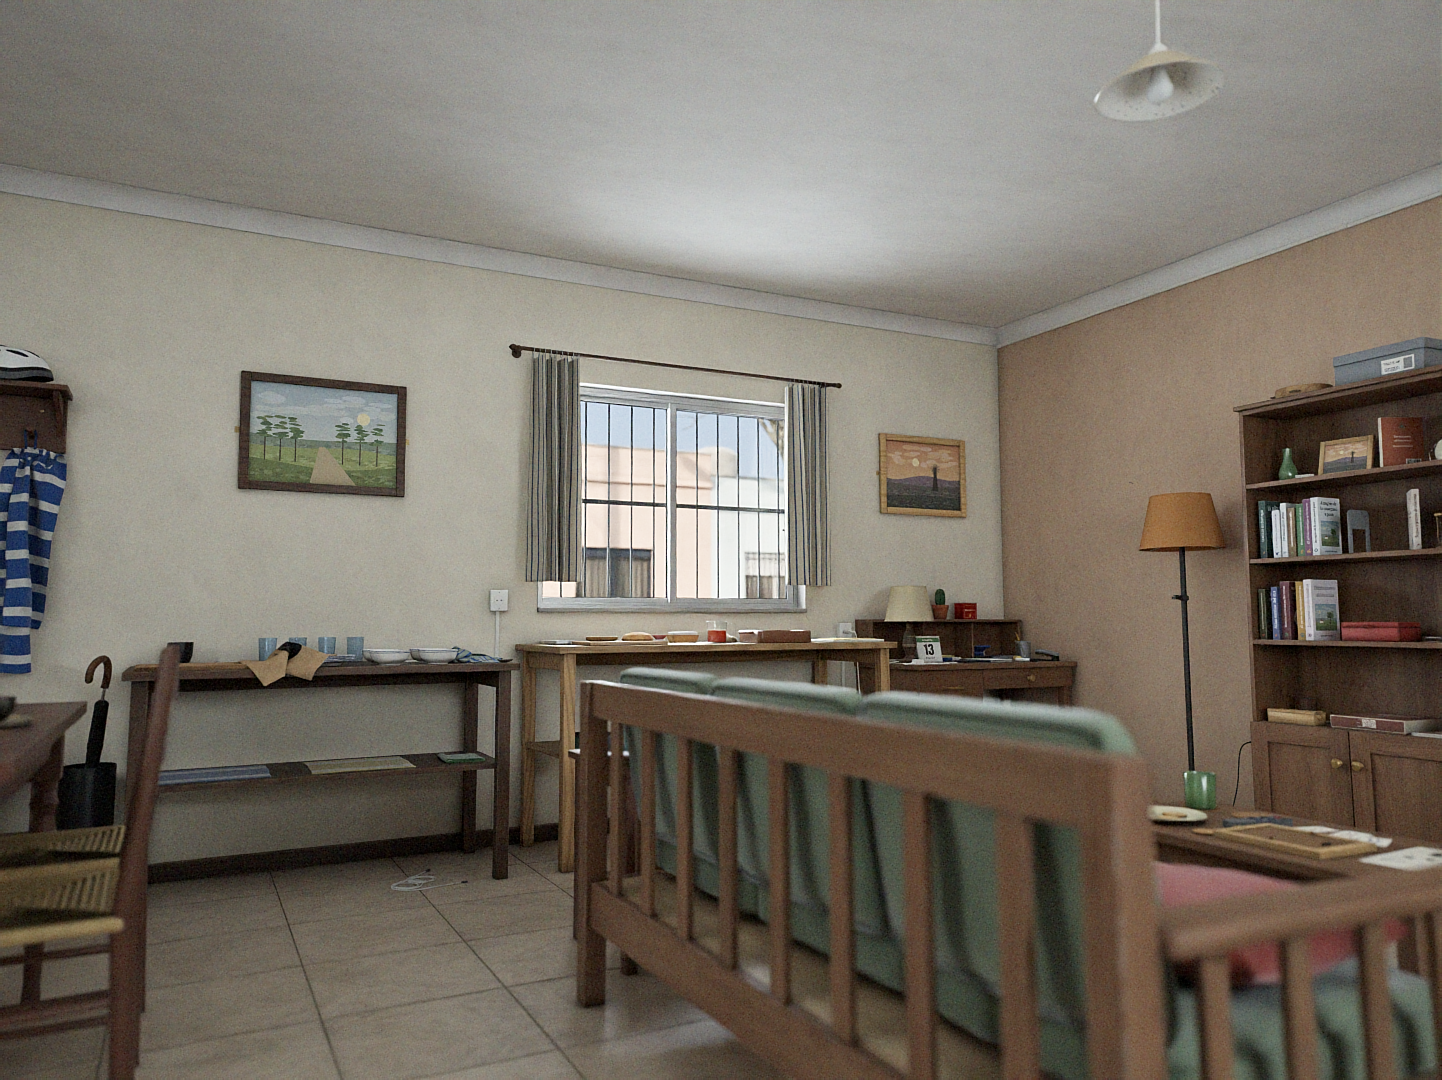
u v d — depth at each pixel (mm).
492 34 2966
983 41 3011
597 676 4766
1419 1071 1471
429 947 3114
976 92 3295
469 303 4627
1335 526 4045
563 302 4827
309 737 4202
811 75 3185
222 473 4132
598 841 2661
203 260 4161
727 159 3750
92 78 3230
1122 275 5035
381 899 3657
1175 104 2684
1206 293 4785
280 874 4041
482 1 2813
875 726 1579
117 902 1857
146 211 4080
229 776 3710
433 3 2823
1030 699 5673
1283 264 4460
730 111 3403
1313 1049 1295
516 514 4651
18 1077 2283
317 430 4292
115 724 3911
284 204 4161
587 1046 2383
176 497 4055
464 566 4530
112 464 3969
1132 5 2851
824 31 2953
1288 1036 1288
